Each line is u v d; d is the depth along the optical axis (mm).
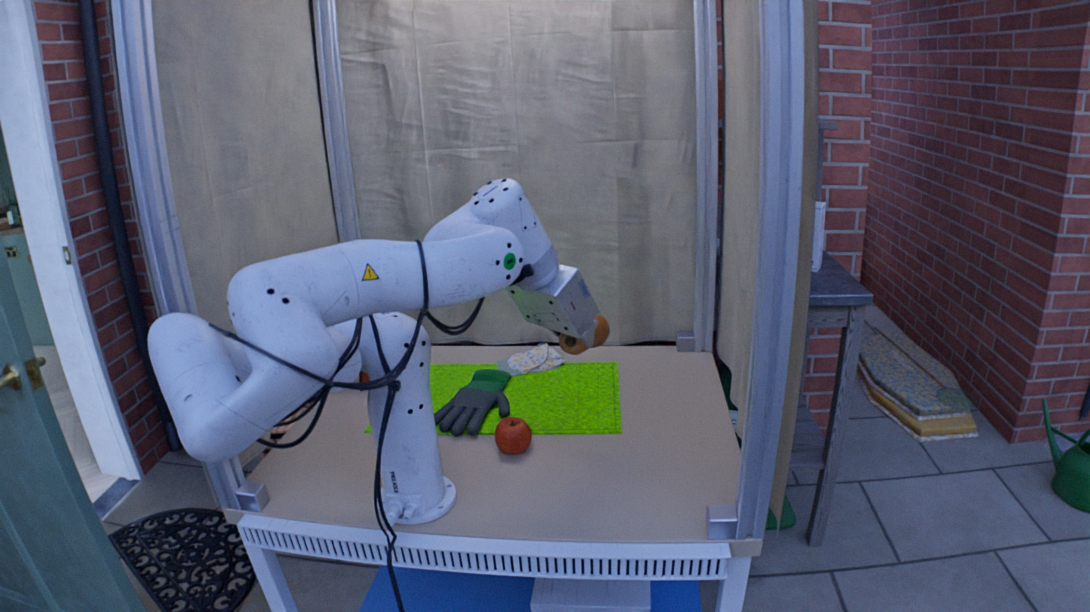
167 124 834
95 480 2263
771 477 776
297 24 1191
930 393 2421
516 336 1503
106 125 1980
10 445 1049
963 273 2566
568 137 1318
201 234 930
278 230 1196
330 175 1362
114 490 2205
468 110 1320
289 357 549
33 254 1965
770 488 782
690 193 1330
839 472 2155
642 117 1302
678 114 1277
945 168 2680
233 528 2015
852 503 1978
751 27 924
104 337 2132
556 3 1222
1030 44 1859
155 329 591
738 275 1133
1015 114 2026
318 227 1337
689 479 963
